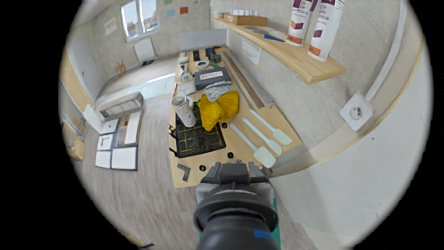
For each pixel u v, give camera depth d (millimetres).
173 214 412
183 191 648
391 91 89
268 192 77
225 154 382
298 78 418
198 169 320
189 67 832
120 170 470
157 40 2273
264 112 554
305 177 379
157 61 2478
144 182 550
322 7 138
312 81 152
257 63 713
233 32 1001
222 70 733
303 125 438
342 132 253
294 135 460
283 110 564
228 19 506
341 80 242
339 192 182
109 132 727
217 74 693
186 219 417
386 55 87
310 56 212
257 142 431
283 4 351
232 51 1167
